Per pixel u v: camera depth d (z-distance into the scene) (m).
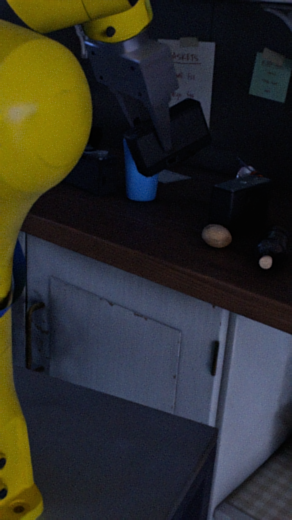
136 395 0.951
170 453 0.624
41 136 0.371
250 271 0.809
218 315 0.819
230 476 0.963
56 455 0.609
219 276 0.786
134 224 0.950
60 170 0.400
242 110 1.234
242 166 1.174
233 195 0.899
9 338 0.516
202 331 0.843
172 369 0.891
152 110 0.857
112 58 0.831
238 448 0.956
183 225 0.963
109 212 0.996
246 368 0.893
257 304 0.746
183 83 1.298
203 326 0.840
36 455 0.607
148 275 0.842
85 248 0.904
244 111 1.232
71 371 1.033
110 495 0.565
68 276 0.983
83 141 0.405
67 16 0.677
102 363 0.981
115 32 0.778
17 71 0.358
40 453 0.610
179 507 0.589
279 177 1.221
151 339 0.901
